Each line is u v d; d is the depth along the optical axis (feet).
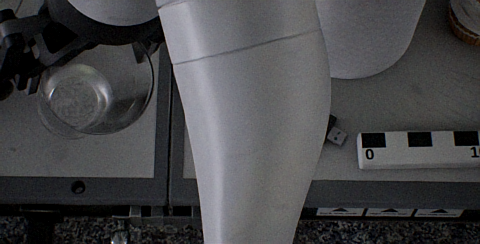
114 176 2.865
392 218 2.993
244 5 1.434
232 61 1.443
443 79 2.991
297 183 1.515
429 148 2.850
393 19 2.680
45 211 2.894
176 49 1.497
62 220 2.973
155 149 2.896
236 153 1.468
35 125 2.921
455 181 2.870
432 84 2.984
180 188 2.852
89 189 2.848
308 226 5.069
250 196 1.483
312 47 1.484
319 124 1.508
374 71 2.966
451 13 2.972
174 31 1.487
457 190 2.859
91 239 5.032
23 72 2.246
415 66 3.006
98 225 5.060
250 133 1.458
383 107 2.955
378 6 2.586
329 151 2.900
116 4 1.896
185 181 2.860
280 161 1.477
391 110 2.951
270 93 1.449
